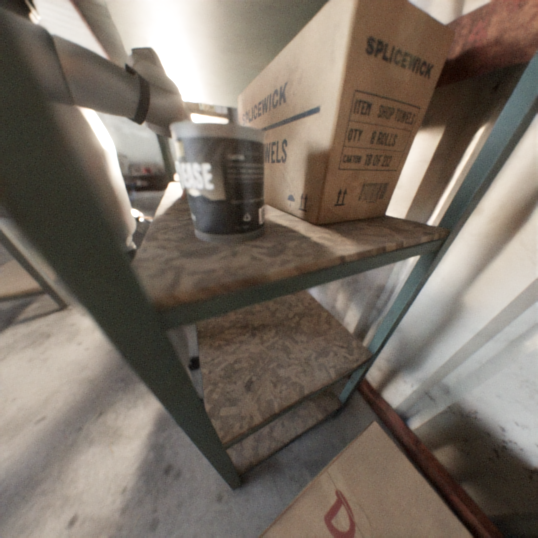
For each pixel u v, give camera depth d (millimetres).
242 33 431
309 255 198
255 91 379
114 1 356
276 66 297
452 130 433
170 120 283
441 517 320
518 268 379
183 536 519
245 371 466
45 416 757
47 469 626
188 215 346
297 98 268
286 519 316
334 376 460
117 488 593
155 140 6931
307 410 701
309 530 307
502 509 494
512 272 388
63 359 978
